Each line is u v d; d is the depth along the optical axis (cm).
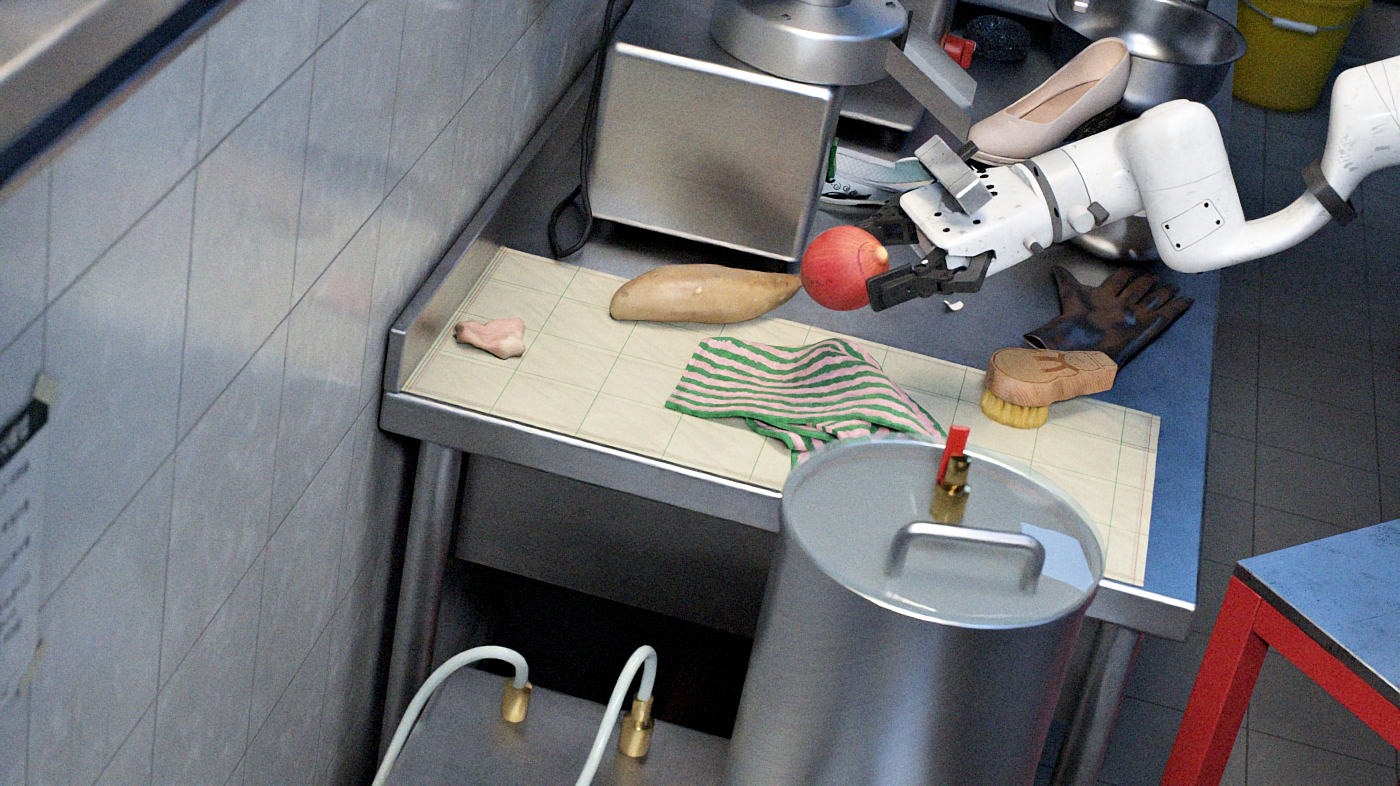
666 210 230.0
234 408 162.3
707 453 201.2
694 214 229.7
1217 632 229.0
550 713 193.5
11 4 83.9
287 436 177.2
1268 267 447.7
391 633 232.2
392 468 214.0
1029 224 197.8
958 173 196.2
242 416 164.6
